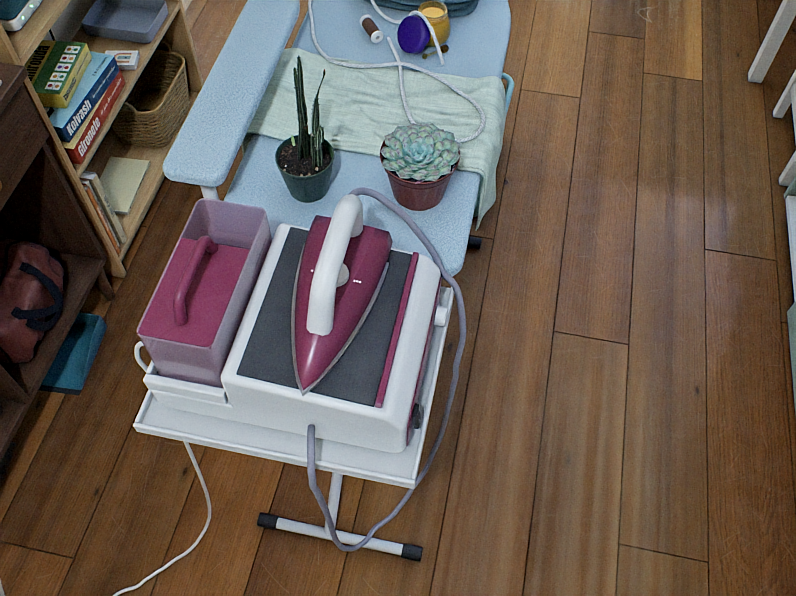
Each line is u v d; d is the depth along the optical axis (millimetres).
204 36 2820
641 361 2064
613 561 1773
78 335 2109
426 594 1734
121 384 2029
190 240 982
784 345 2091
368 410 914
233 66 1235
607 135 2535
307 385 902
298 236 1034
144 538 1804
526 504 1848
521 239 2295
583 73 2705
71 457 1916
